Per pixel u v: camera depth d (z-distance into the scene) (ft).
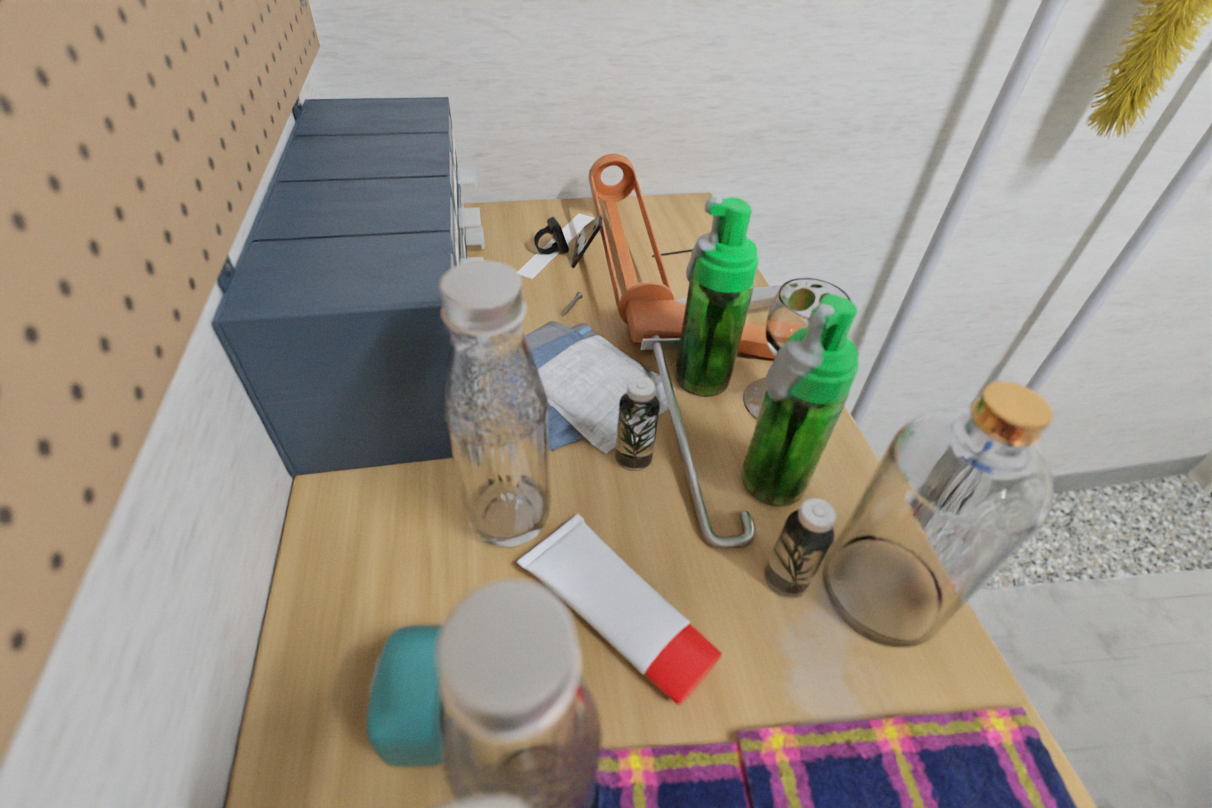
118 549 0.839
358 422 1.410
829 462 1.619
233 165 1.174
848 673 1.232
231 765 1.082
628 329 1.967
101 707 0.775
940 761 1.091
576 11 2.124
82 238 0.720
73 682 0.733
